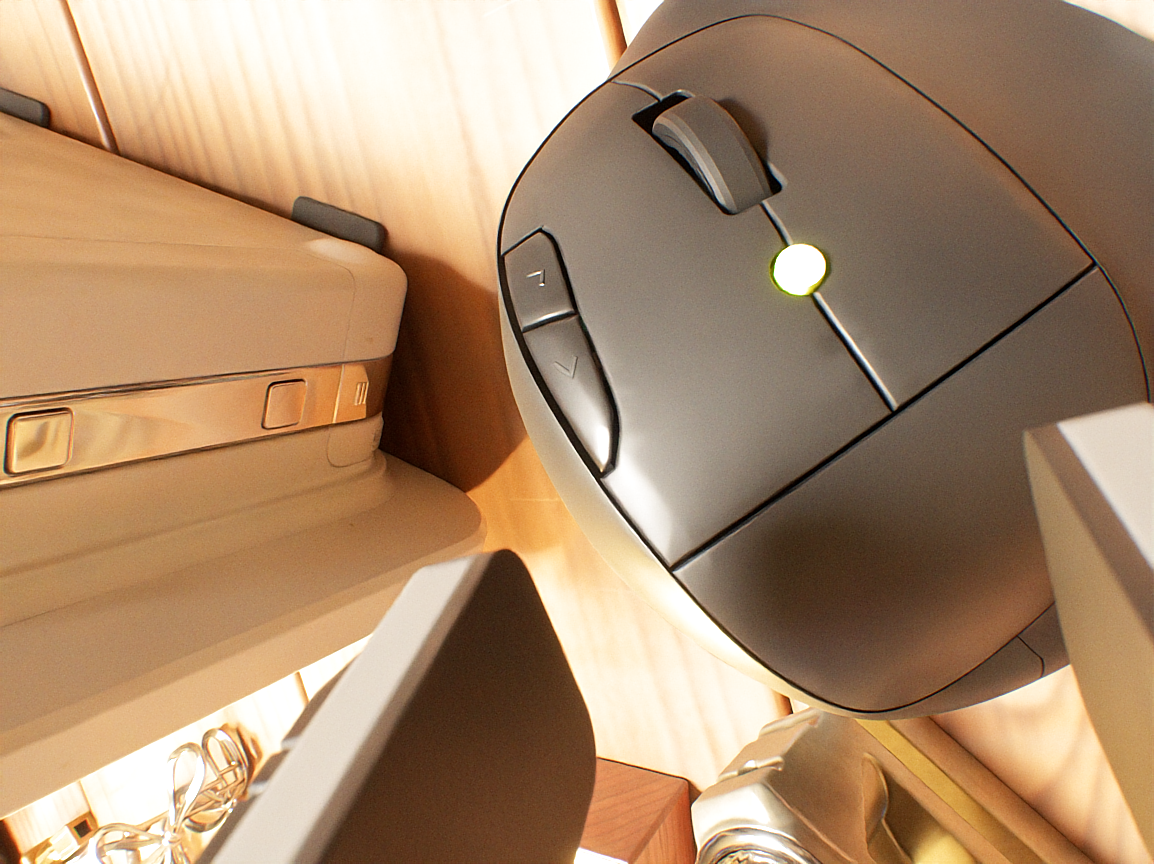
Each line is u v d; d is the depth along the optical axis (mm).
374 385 181
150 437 139
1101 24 121
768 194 107
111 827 275
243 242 163
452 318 196
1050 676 155
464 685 58
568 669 75
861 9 132
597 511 103
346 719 53
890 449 97
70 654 121
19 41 242
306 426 168
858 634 101
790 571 98
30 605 127
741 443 97
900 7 130
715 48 127
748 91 116
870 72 115
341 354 169
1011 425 99
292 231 187
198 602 139
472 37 175
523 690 66
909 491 98
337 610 150
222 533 155
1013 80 119
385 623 63
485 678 61
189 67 214
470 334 195
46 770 110
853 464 97
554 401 107
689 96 120
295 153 205
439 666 56
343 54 191
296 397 162
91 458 132
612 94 127
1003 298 101
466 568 66
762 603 98
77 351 124
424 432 210
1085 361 103
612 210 110
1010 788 164
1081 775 157
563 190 116
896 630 102
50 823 366
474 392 199
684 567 98
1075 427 54
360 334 172
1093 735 154
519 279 111
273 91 204
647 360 101
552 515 198
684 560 101
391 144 192
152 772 315
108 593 135
